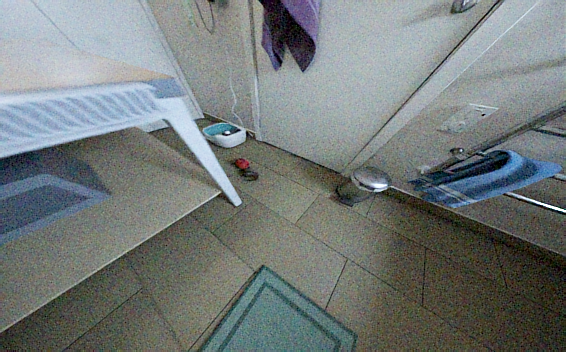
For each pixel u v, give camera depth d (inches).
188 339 17.02
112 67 9.65
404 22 15.99
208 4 26.66
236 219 28.71
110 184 23.92
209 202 31.35
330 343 17.23
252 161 42.84
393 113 22.87
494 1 12.55
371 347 17.30
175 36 37.62
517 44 13.29
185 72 47.16
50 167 17.15
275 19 20.34
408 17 15.61
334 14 18.58
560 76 13.25
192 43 36.04
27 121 5.24
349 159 34.97
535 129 14.07
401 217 31.11
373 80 21.26
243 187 35.07
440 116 19.89
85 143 32.14
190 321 18.10
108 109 6.55
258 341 17.05
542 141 16.53
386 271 23.34
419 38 16.20
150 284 20.57
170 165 28.20
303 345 17.01
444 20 14.54
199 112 61.08
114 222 19.20
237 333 17.43
